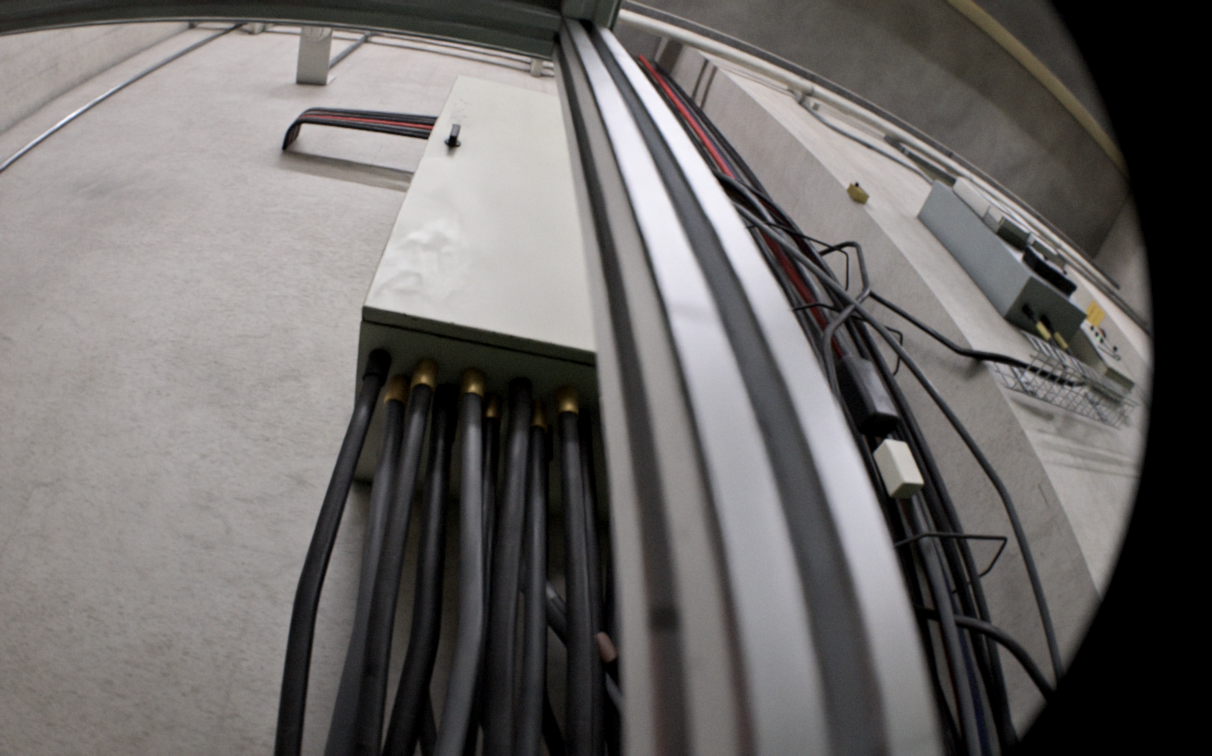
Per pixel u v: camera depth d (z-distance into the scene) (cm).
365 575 43.5
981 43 285.6
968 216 123.2
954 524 62.4
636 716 6.8
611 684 39.9
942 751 41.4
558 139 102.2
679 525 7.3
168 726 44.3
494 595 41.9
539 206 79.6
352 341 94.7
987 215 118.3
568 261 70.3
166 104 154.1
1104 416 88.1
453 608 64.8
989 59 292.1
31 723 37.1
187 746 43.4
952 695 60.9
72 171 116.0
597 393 62.2
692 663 5.9
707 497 6.8
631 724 6.9
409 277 60.9
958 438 87.3
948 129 341.9
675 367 8.6
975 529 76.7
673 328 9.2
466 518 46.7
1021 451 69.9
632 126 17.0
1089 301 242.6
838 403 74.8
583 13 34.0
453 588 66.8
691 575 6.6
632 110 21.0
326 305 99.8
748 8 312.6
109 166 120.6
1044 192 355.3
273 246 109.2
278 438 77.1
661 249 11.1
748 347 10.1
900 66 317.8
